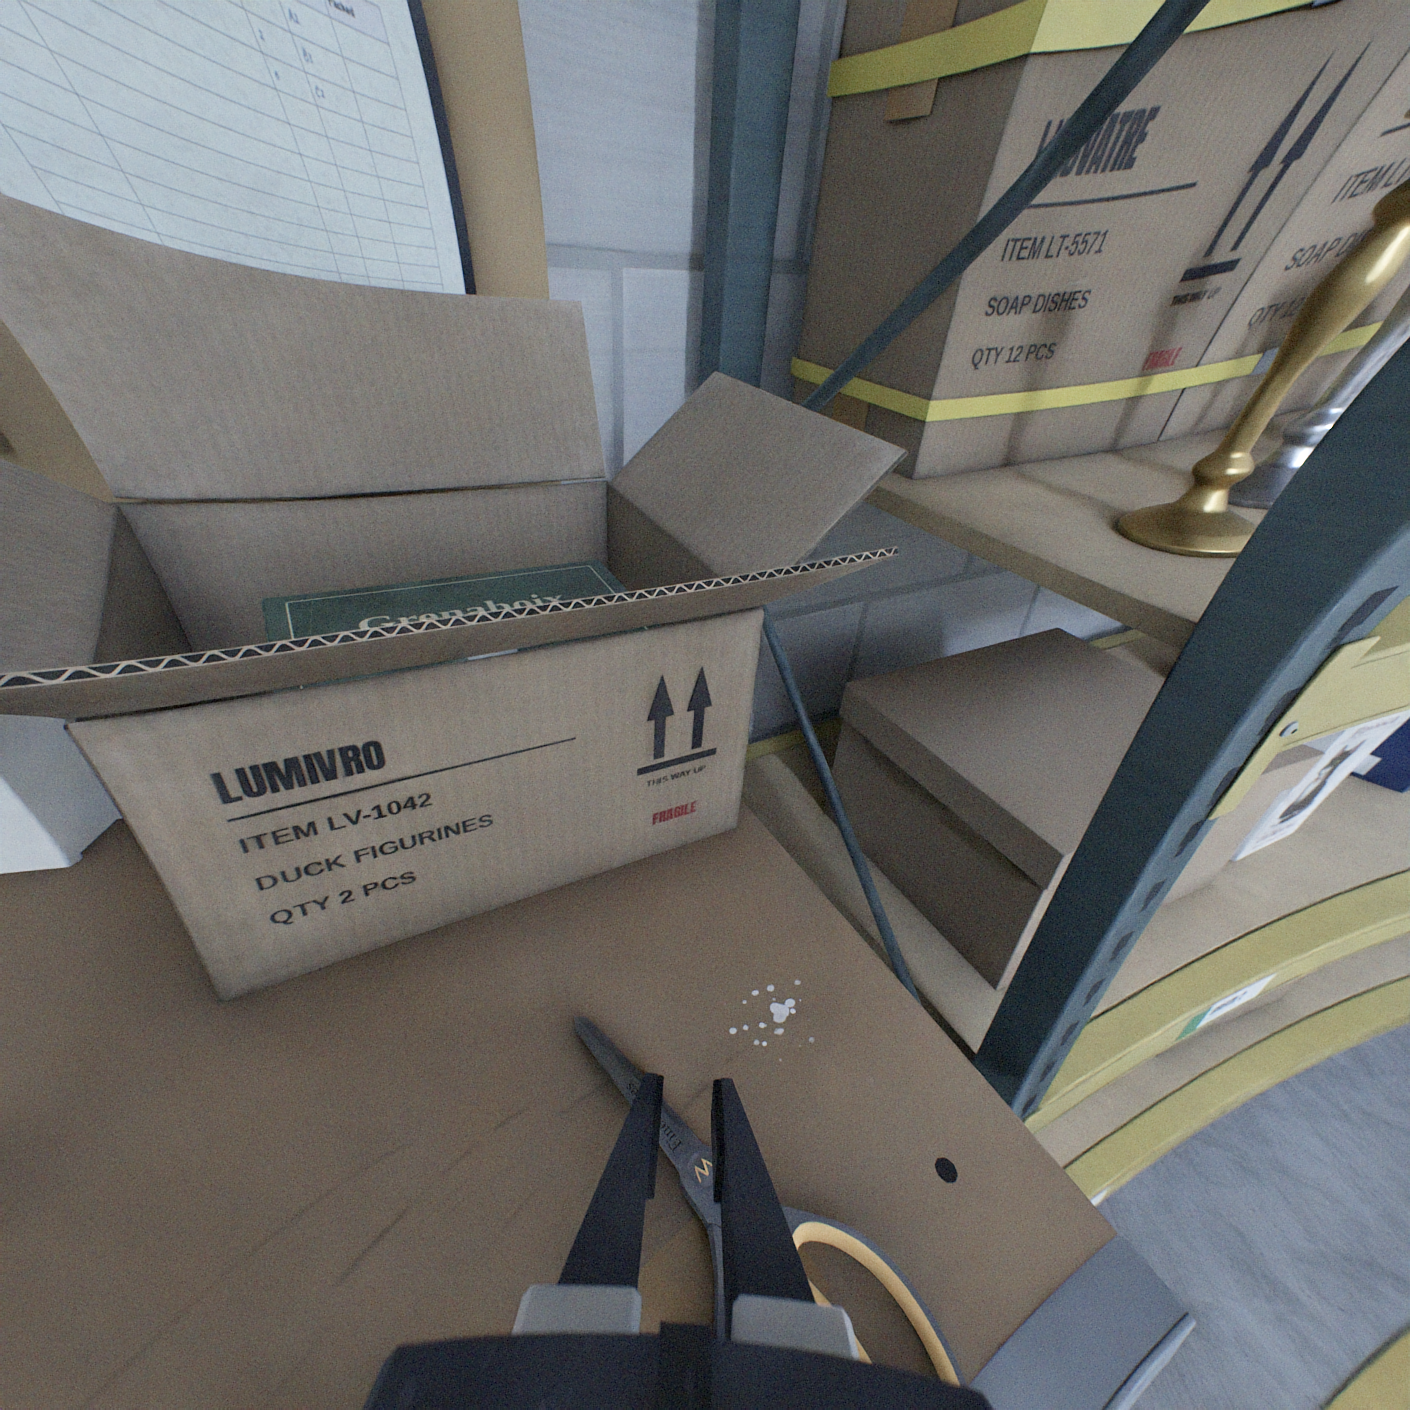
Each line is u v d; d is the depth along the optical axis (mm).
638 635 376
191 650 498
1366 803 1046
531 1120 340
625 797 435
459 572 557
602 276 668
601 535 595
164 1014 378
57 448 536
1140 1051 731
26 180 472
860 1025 390
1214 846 819
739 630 406
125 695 234
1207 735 388
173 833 320
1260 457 724
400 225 530
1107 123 551
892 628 1140
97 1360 295
